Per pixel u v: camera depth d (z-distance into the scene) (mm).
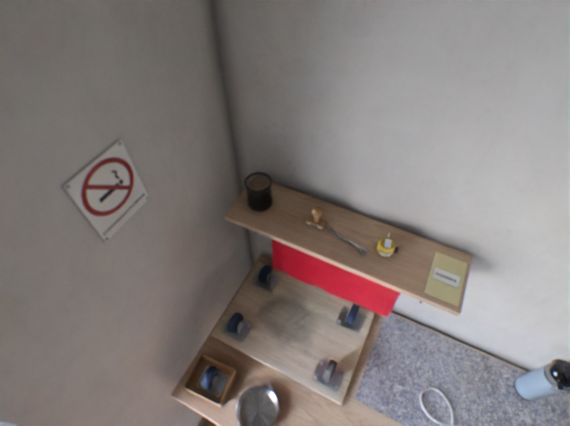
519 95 662
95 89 628
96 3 573
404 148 867
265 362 1328
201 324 1464
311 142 996
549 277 955
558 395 1272
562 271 920
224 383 1297
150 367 1195
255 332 1399
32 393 755
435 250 1021
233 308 1461
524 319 1133
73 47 566
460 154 809
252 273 1561
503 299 1109
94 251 769
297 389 1289
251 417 1225
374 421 1225
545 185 769
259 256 1640
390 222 1089
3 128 516
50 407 821
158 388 1312
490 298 1135
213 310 1529
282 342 1374
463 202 905
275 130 1027
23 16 487
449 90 715
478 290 1133
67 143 617
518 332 1197
